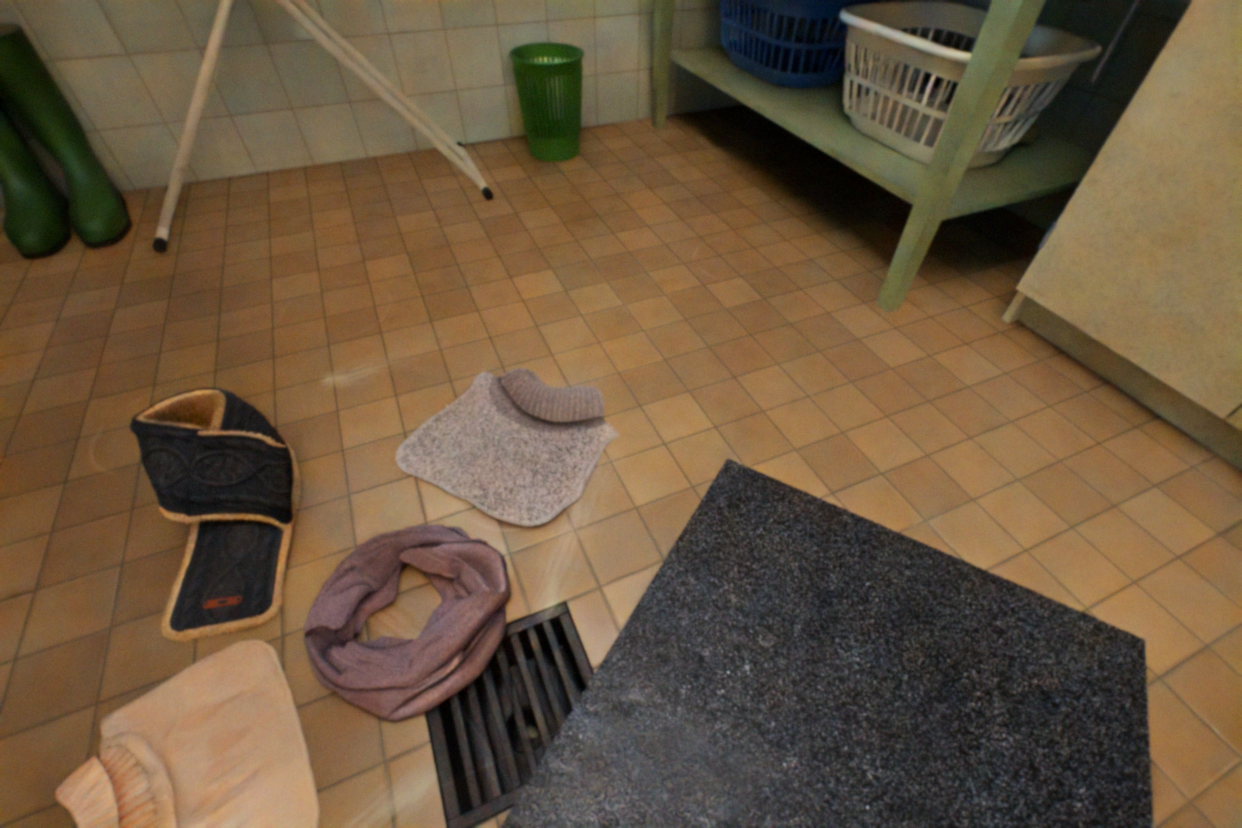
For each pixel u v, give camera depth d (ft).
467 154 5.548
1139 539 2.746
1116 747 2.102
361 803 1.946
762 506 2.813
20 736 2.064
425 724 2.120
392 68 5.197
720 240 4.638
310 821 1.895
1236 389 2.856
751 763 2.039
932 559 2.632
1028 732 2.133
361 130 5.431
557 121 5.325
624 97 6.250
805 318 3.925
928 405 3.356
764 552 2.634
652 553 2.637
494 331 3.753
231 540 2.590
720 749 2.069
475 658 2.214
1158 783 2.038
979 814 1.952
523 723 2.134
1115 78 4.118
